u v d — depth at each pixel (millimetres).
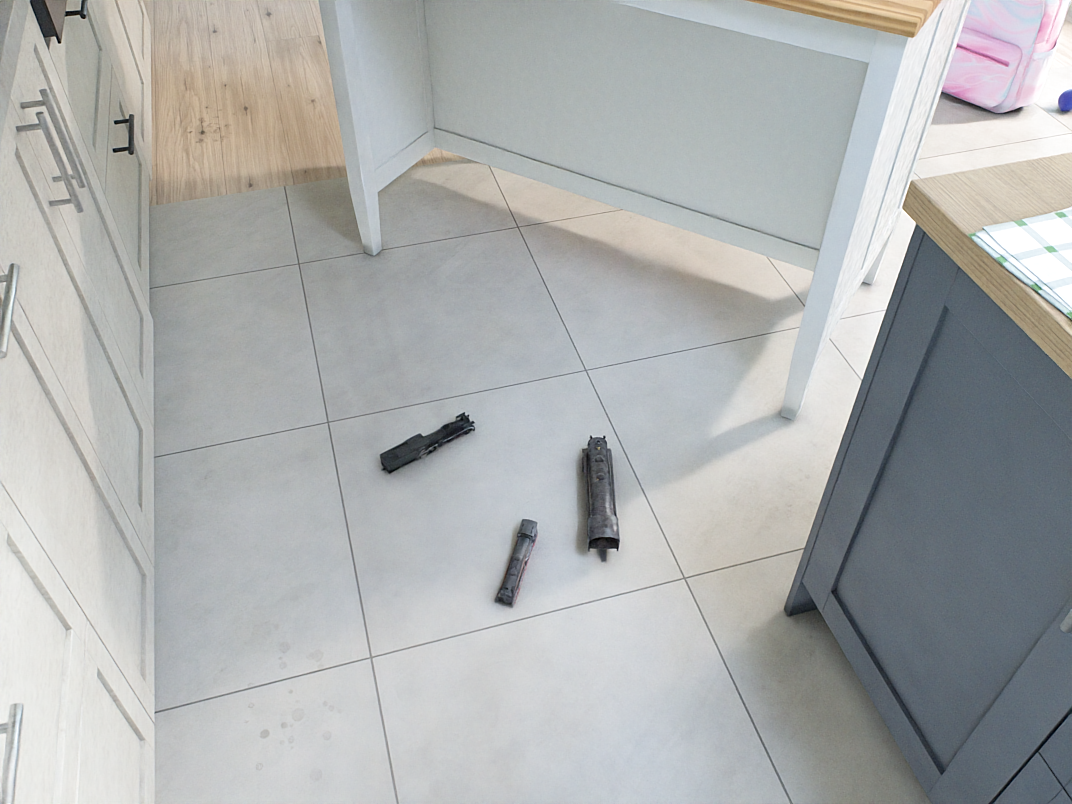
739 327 2300
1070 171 1106
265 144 2904
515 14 2156
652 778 1521
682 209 2241
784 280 2429
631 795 1501
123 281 1939
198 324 2308
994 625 1156
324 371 2191
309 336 2277
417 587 1775
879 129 1560
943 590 1246
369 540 1851
